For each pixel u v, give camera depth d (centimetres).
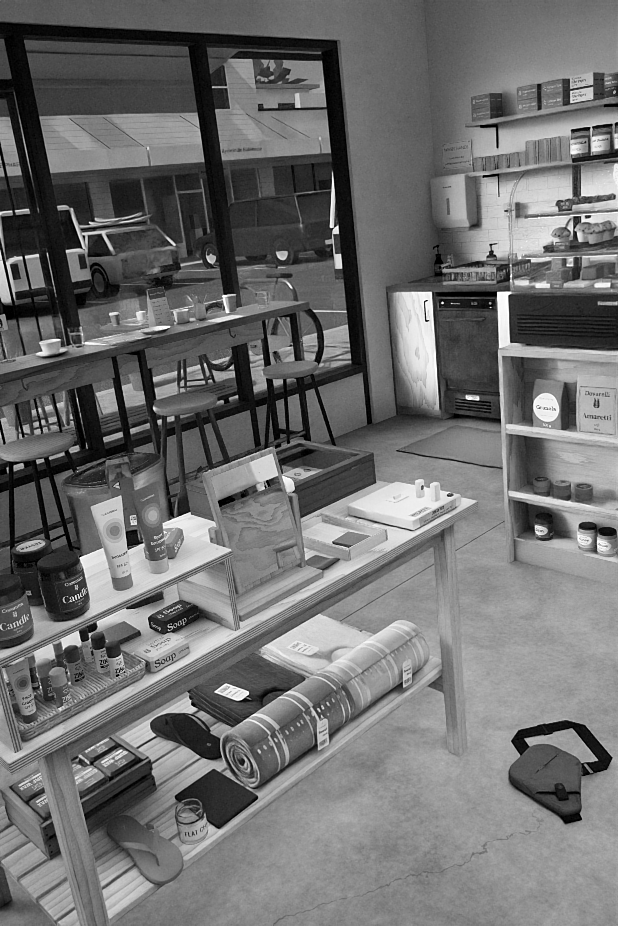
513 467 336.2
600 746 230.6
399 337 565.7
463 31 532.8
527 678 265.7
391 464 485.8
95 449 428.7
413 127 557.0
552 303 301.1
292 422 522.9
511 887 188.8
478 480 443.7
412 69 547.9
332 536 202.1
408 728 248.2
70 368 402.0
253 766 188.7
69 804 144.2
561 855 195.9
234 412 486.1
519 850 198.8
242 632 163.3
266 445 443.6
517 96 501.5
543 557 336.4
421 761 233.4
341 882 195.7
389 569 200.1
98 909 152.0
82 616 139.7
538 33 499.2
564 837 201.0
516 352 313.3
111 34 399.1
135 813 188.0
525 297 308.1
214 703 216.3
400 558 202.5
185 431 465.5
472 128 548.8
